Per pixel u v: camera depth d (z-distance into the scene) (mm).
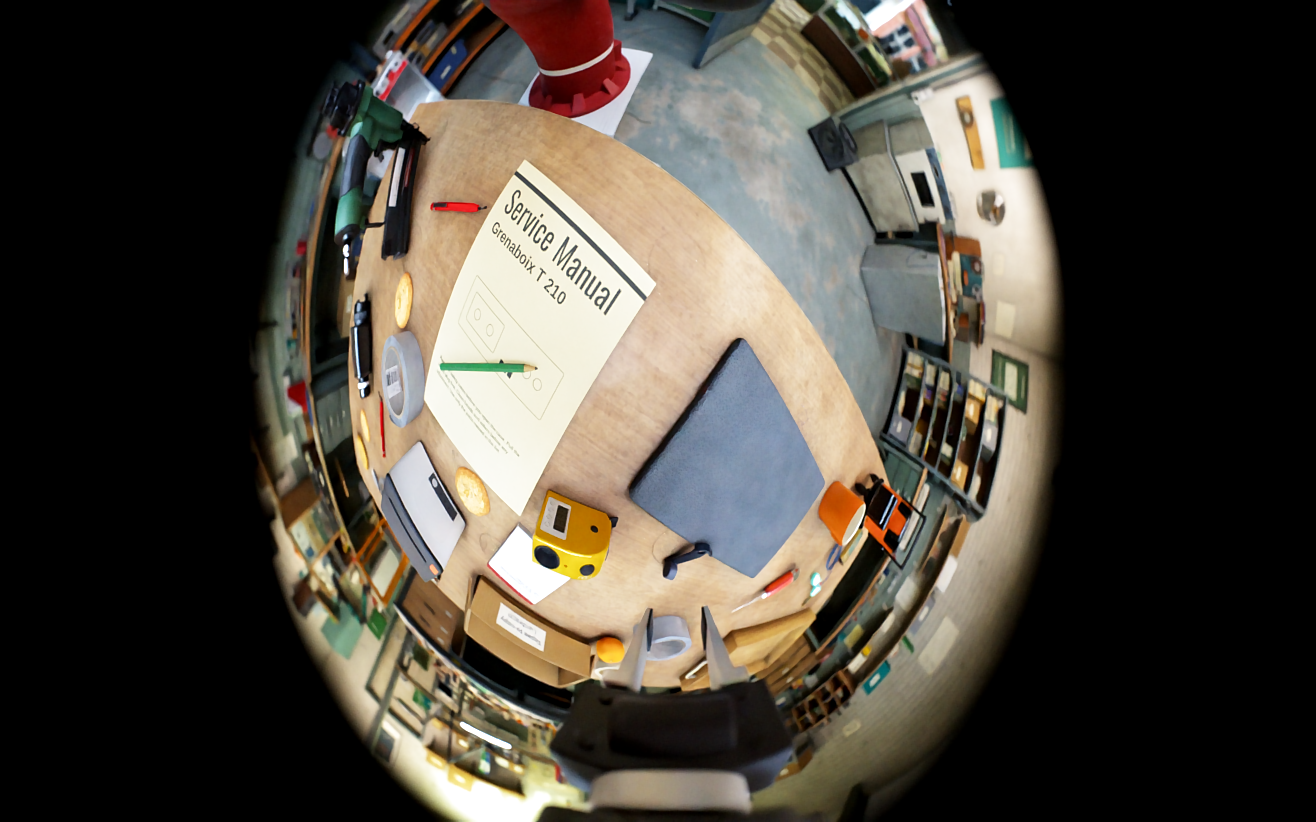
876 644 546
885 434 1679
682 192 232
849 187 1079
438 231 174
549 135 188
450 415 221
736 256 256
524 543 269
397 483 130
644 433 276
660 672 428
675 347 264
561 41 114
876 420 1559
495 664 886
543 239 212
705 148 923
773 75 818
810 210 1068
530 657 303
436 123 105
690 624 376
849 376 1345
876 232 1198
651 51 715
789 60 763
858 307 1263
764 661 530
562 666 250
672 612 355
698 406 261
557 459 264
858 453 378
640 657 102
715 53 709
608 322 241
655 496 271
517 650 292
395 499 118
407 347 167
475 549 267
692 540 295
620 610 333
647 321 253
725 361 261
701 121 885
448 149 141
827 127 760
